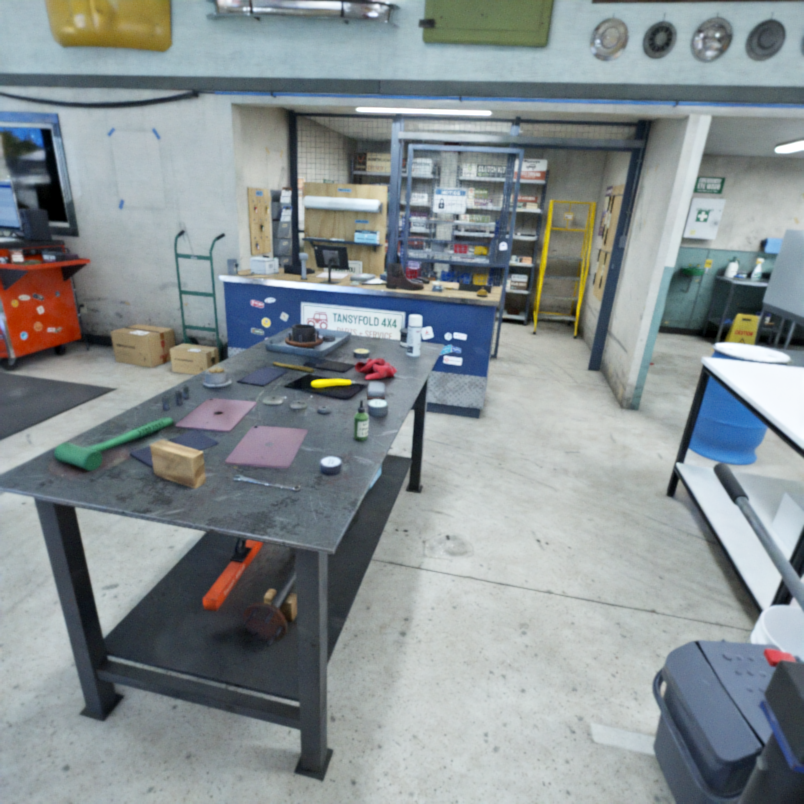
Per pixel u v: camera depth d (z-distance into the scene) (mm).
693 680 1385
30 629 1859
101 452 1388
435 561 2346
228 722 1574
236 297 4012
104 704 1567
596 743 1578
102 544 2324
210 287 4780
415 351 2425
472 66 3708
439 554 2395
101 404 3819
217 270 4704
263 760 1474
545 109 3713
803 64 3319
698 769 1317
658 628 2039
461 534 2552
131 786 1390
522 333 6880
